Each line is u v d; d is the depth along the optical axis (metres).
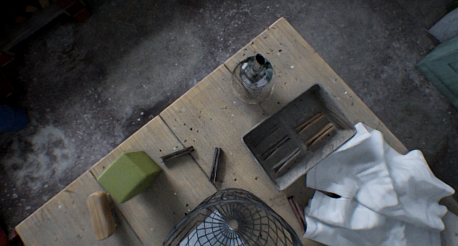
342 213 0.270
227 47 1.228
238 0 1.272
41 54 1.217
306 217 0.294
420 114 1.174
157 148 0.313
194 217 0.278
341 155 0.309
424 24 1.255
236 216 0.297
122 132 1.154
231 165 0.309
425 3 1.276
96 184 0.305
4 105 1.056
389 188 0.255
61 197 0.302
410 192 0.265
